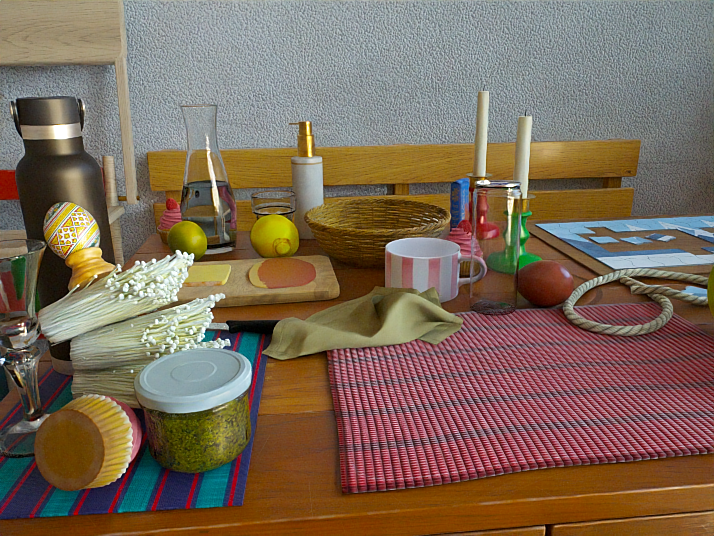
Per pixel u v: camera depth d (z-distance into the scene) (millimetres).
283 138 1528
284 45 1457
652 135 1629
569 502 413
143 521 393
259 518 394
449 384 558
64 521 394
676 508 425
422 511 402
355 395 538
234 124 1504
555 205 1611
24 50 1324
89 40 1335
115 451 403
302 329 627
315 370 592
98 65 1428
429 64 1508
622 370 580
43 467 402
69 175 527
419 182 1551
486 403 525
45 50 1329
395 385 557
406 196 1560
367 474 431
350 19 1454
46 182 521
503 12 1486
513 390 546
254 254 983
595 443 464
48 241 504
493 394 540
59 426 401
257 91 1485
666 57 1565
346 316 719
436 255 830
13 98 1432
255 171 1497
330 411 519
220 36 1436
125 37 1357
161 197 1544
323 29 1455
